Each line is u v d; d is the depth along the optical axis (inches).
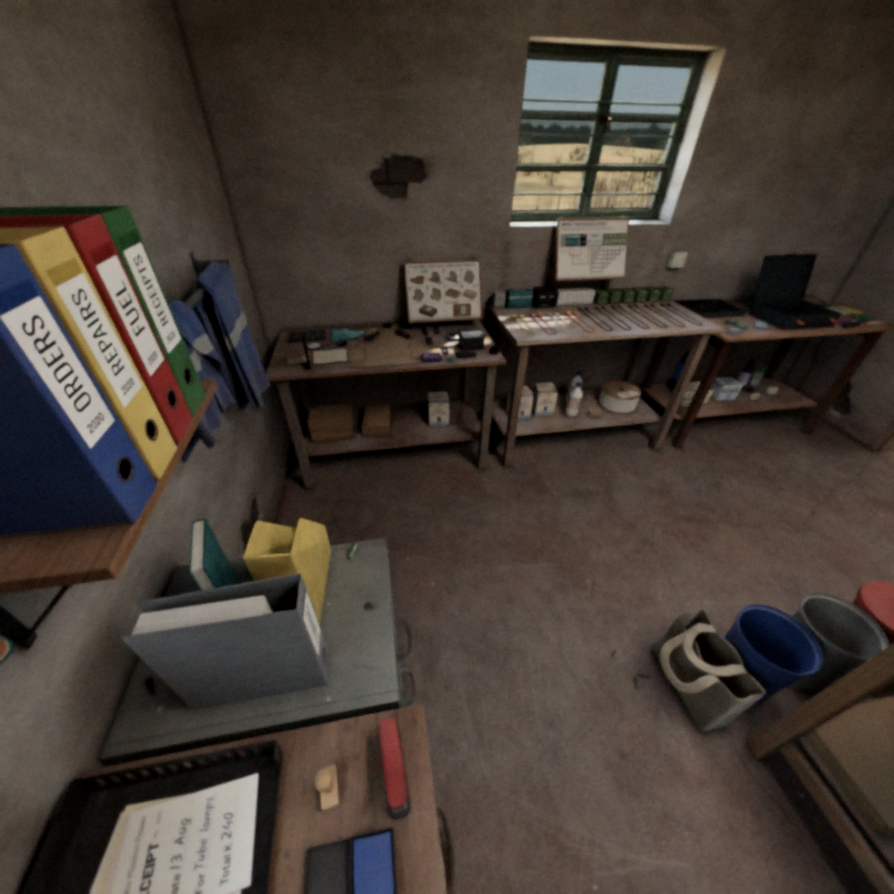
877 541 85.69
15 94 30.26
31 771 26.09
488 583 76.28
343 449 95.00
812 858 47.76
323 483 97.18
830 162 92.51
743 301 108.85
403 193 81.70
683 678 59.60
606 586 76.13
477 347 85.68
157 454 23.28
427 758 30.74
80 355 17.96
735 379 125.41
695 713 58.16
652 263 99.75
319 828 27.57
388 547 82.56
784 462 106.13
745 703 52.43
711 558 81.58
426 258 89.54
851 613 59.41
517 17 68.46
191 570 34.30
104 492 19.14
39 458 17.51
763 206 96.02
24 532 19.82
